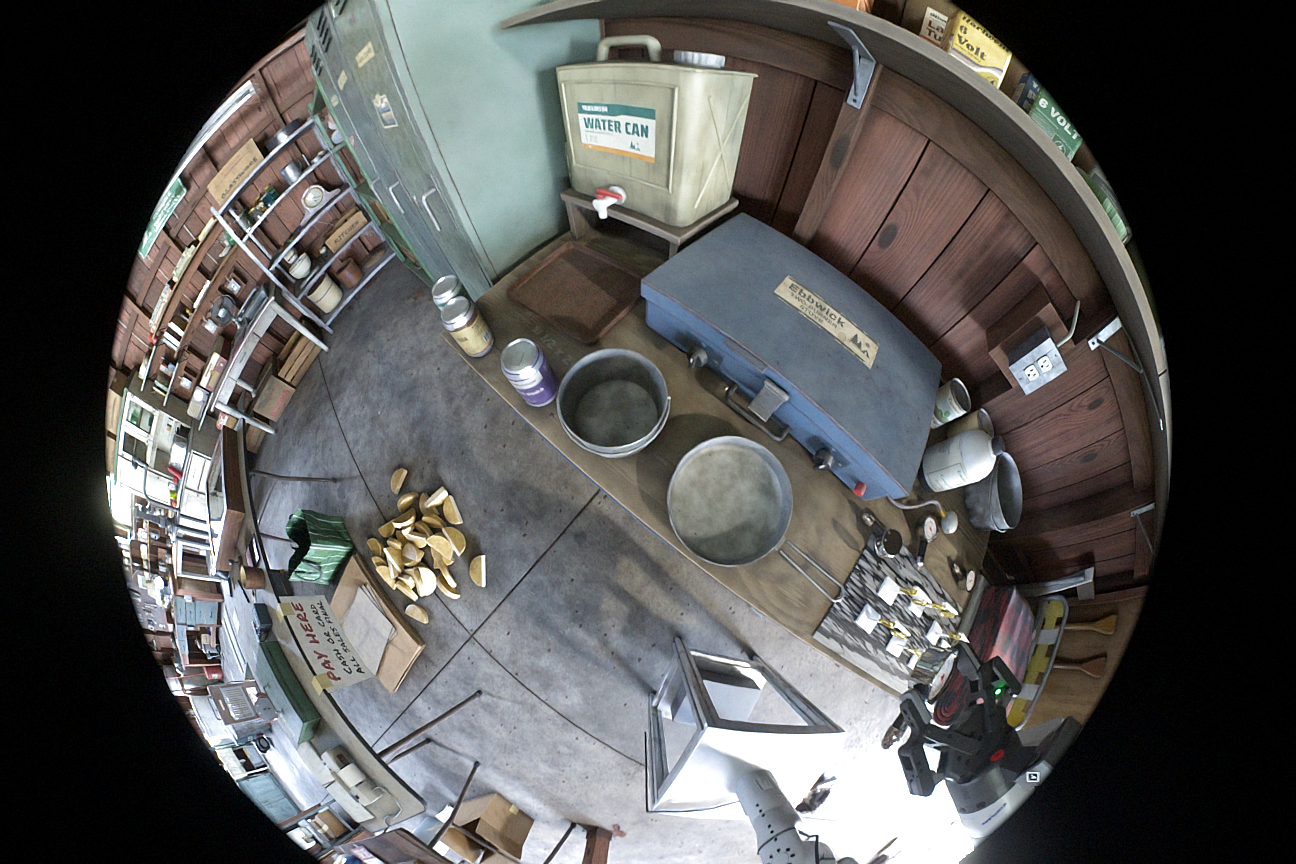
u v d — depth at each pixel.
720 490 0.457
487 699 0.933
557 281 0.597
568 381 0.433
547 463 1.293
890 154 0.267
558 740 0.876
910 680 0.128
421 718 0.843
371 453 1.309
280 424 1.389
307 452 1.310
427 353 1.504
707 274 0.440
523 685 0.974
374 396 1.425
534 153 0.461
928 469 0.422
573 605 1.102
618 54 0.349
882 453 0.344
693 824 0.648
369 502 1.221
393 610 1.010
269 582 0.399
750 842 0.528
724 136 0.329
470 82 0.226
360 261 1.790
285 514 1.157
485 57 0.194
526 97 0.327
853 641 0.362
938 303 0.421
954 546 0.399
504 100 0.305
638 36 0.194
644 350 0.539
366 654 0.870
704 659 0.900
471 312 0.446
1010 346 0.268
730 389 0.475
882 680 0.325
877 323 0.419
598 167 0.431
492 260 0.606
